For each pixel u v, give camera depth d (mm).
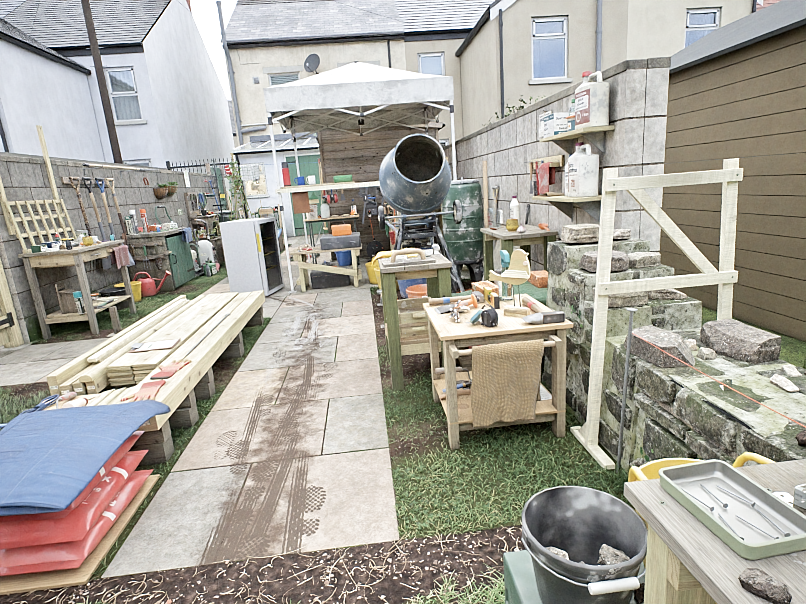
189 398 2399
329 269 5417
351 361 3167
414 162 4229
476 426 1924
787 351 2793
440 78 5104
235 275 5354
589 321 2019
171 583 1437
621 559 967
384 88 5079
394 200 3888
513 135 3977
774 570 519
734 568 525
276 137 13838
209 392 2723
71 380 2495
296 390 2765
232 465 2043
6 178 4105
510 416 1920
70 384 2451
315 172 12149
